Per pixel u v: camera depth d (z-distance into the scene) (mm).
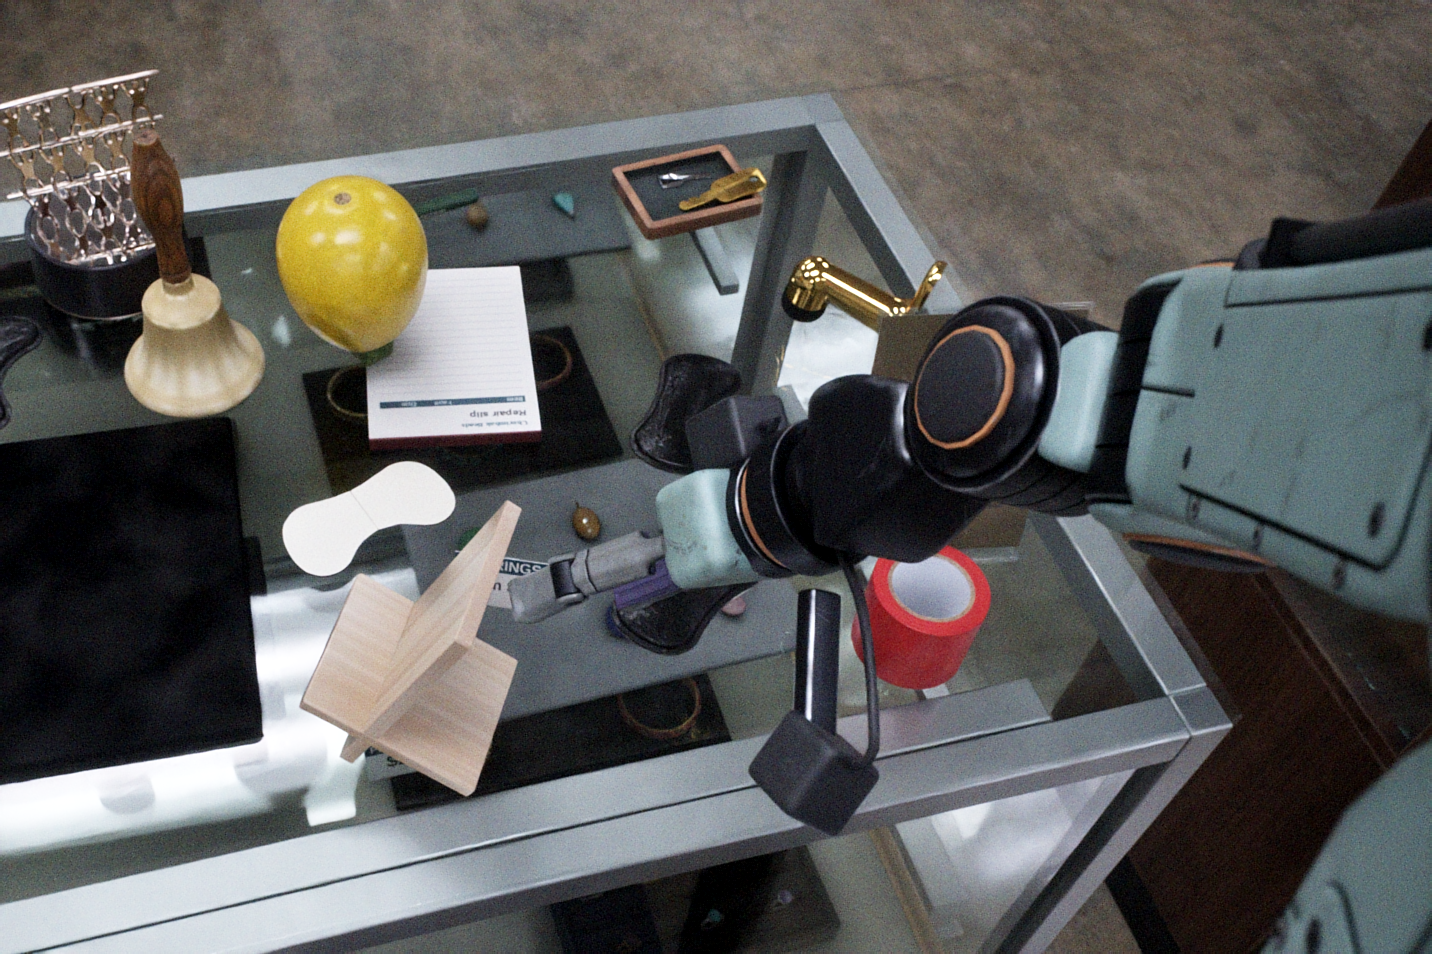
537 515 1040
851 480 373
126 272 818
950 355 336
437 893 634
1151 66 2713
